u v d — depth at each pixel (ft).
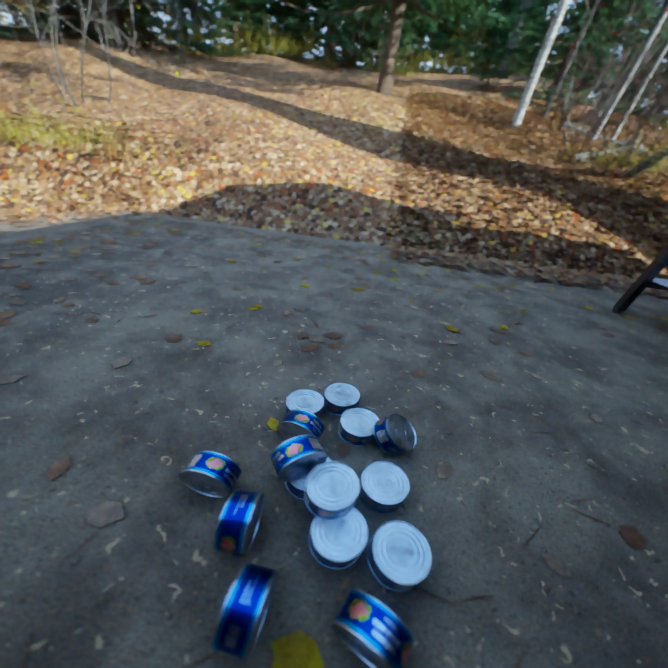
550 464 2.045
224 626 0.993
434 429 2.203
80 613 1.138
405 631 1.038
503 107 18.503
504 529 1.614
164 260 4.723
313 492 1.442
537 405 2.602
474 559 1.467
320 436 2.020
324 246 6.832
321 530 1.400
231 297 3.805
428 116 15.901
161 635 1.113
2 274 3.602
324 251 6.430
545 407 2.591
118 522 1.423
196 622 1.155
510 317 4.347
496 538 1.568
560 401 2.693
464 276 6.007
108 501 1.492
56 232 5.395
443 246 10.226
